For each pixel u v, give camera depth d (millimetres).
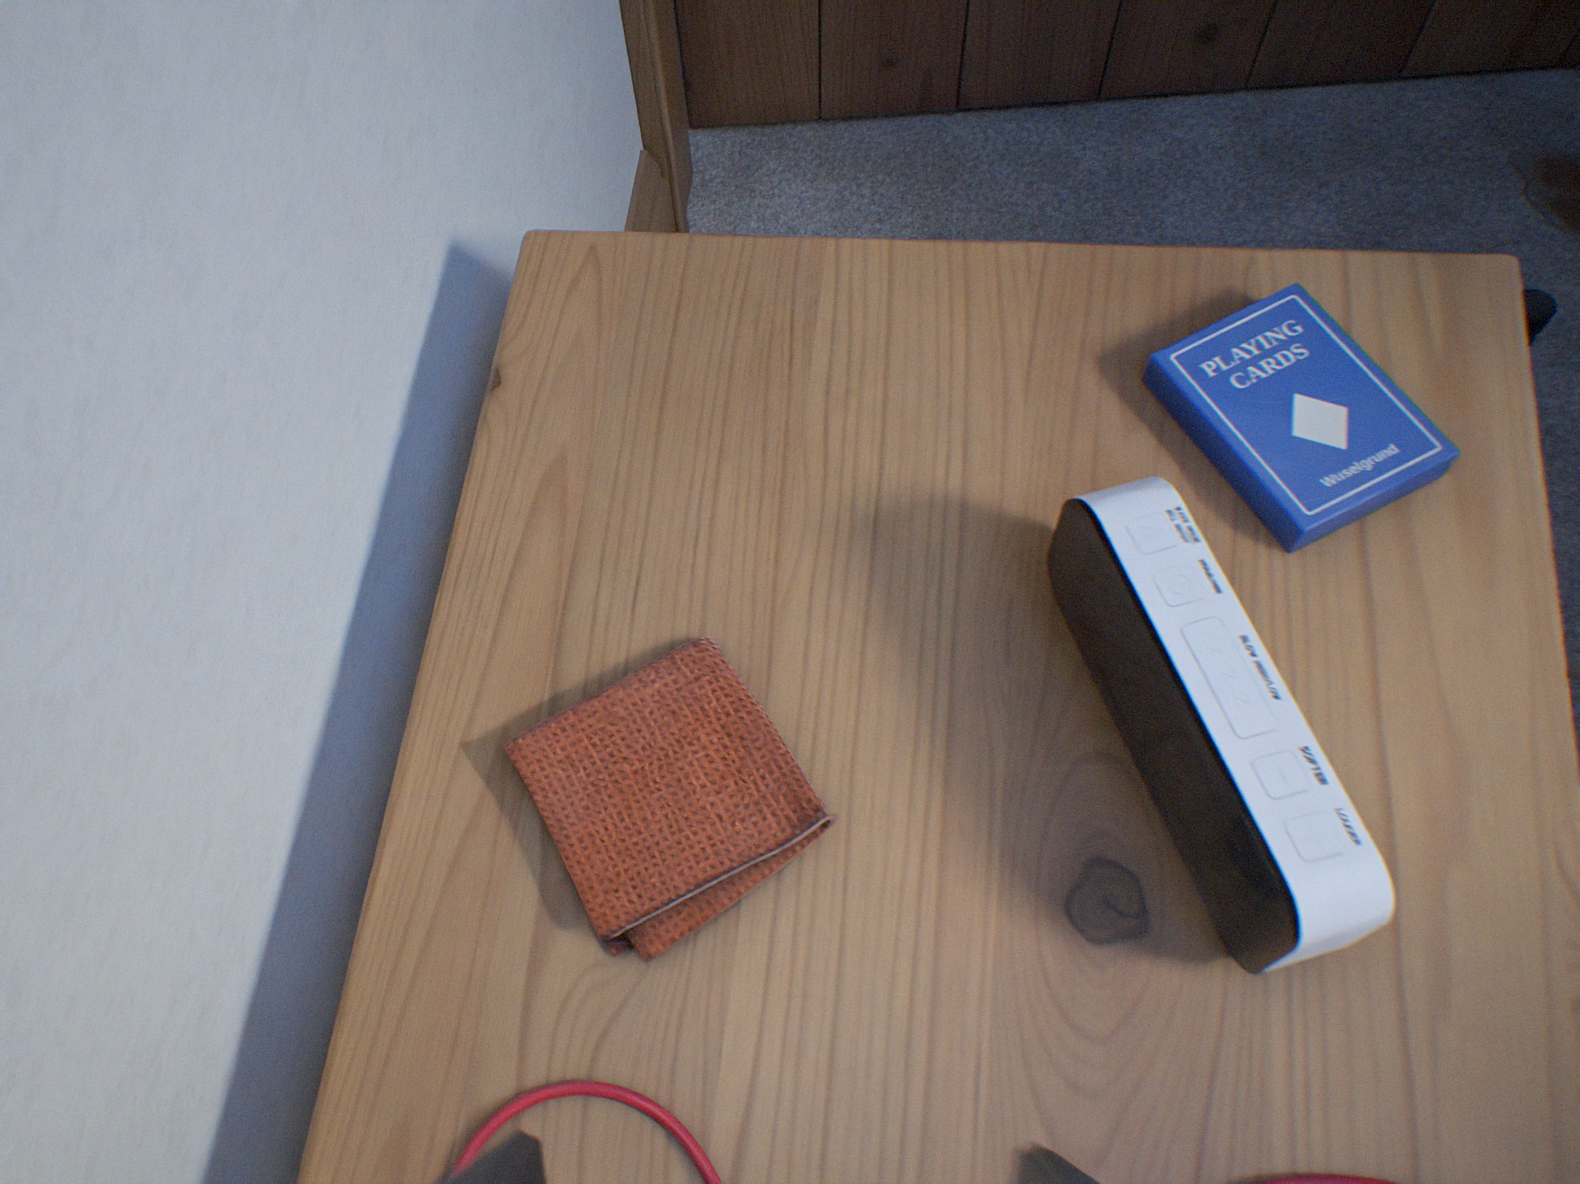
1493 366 528
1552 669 476
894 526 545
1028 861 481
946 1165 445
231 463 492
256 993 555
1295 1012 445
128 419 424
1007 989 464
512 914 506
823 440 567
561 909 504
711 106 1267
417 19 627
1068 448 545
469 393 752
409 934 510
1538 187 1121
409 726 547
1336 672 489
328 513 581
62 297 386
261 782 541
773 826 489
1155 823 478
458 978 500
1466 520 504
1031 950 468
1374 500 499
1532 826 456
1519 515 501
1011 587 525
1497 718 473
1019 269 585
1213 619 433
